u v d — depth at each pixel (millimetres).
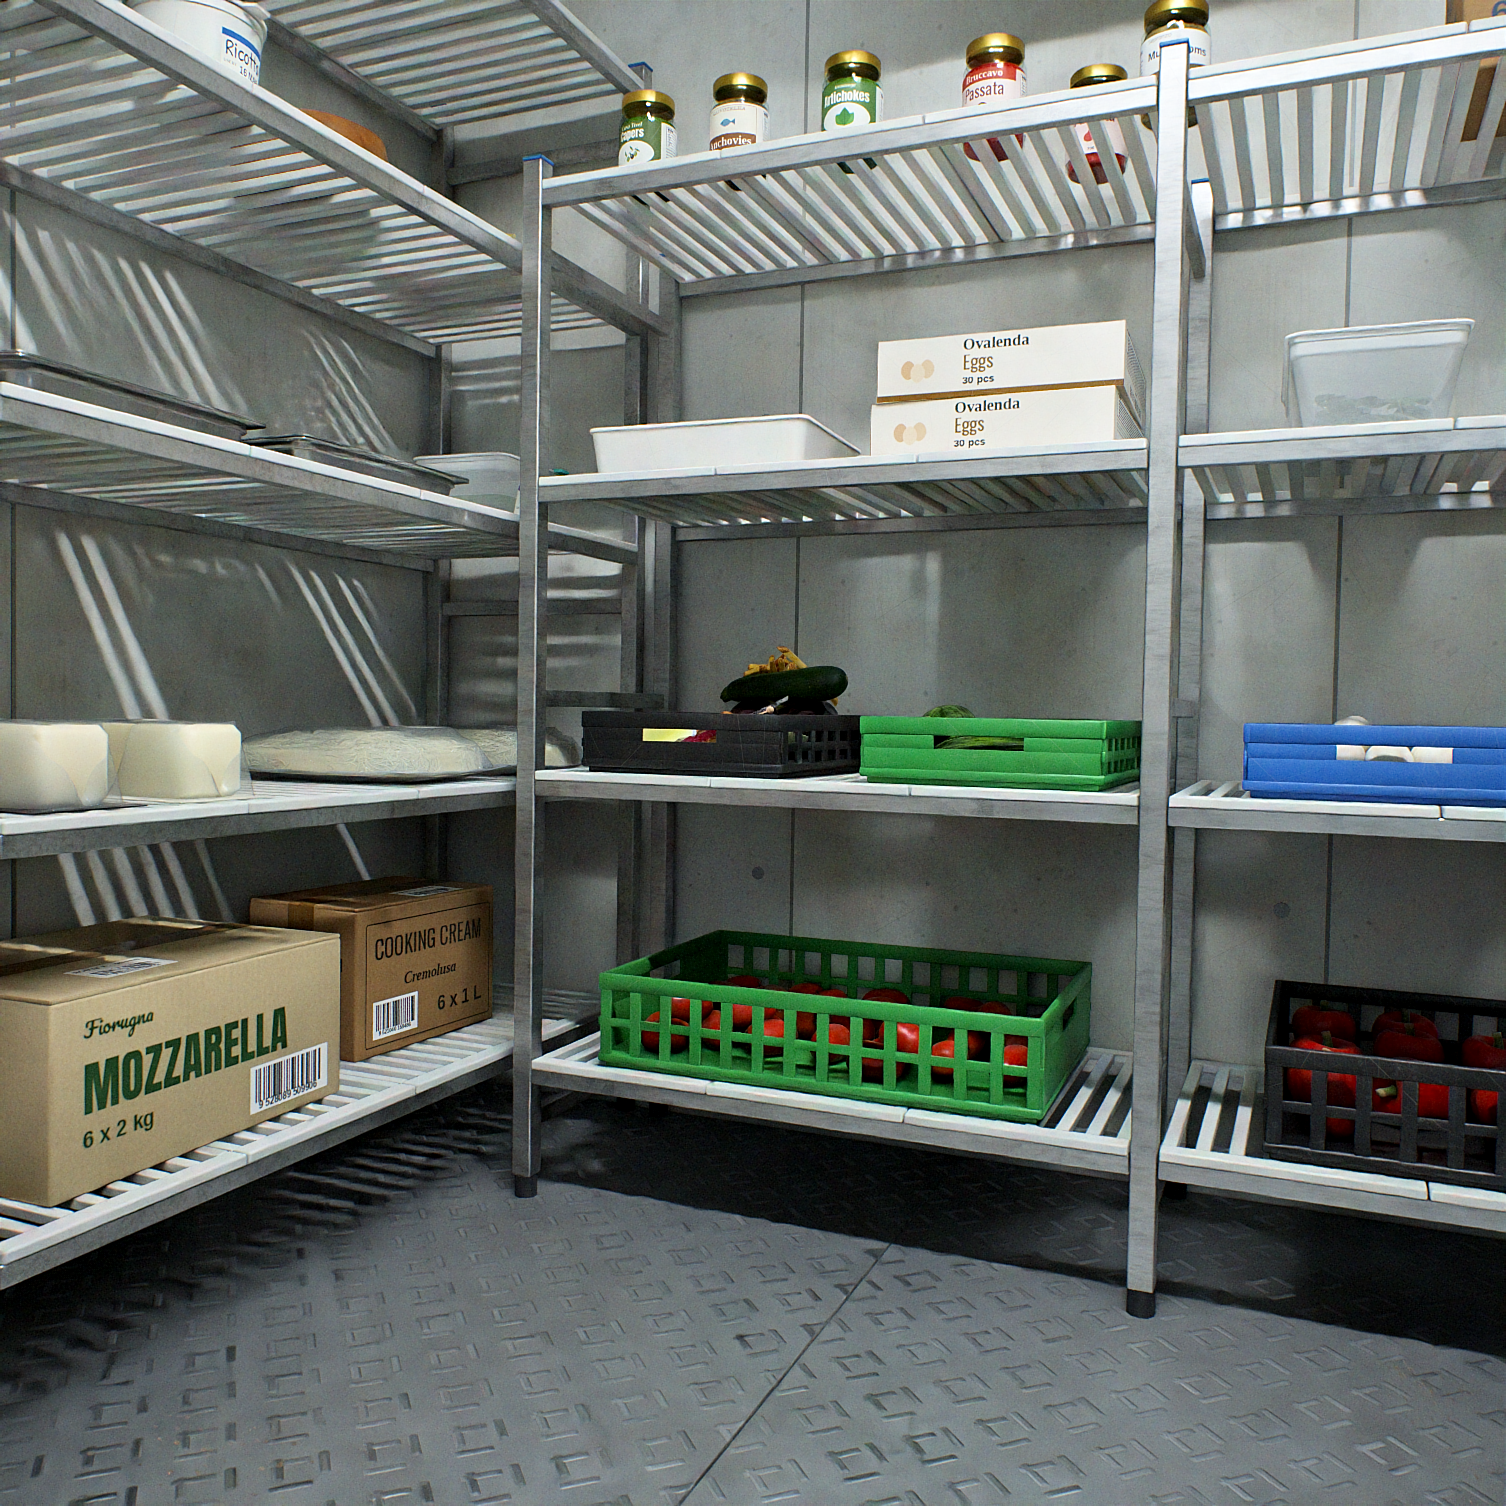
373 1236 1670
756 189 1749
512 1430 1228
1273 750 1429
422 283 1978
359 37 1997
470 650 2361
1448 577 1736
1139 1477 1170
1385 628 1768
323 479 1483
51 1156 1242
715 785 1673
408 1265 1586
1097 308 1909
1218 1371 1362
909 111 2014
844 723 1853
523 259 1773
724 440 1718
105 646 1749
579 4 2241
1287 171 1803
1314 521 1800
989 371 1578
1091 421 1532
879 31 2030
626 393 2172
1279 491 1779
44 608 1664
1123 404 1589
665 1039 1728
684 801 1694
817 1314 1475
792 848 2119
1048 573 1946
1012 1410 1279
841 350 2067
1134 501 1854
